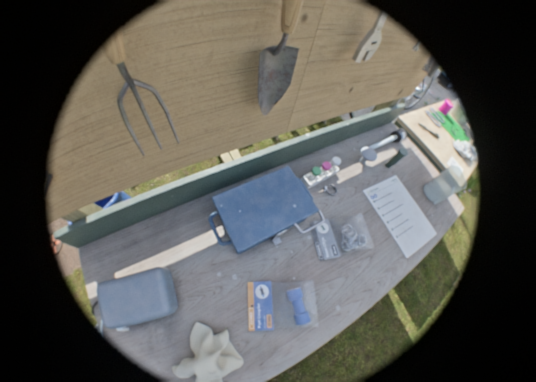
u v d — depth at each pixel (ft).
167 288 1.446
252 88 1.254
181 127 1.241
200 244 1.892
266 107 1.328
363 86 1.847
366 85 1.855
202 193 2.074
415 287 4.619
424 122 3.330
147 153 1.273
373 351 3.824
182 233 1.922
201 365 1.207
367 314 4.228
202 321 1.580
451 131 3.362
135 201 1.620
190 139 1.372
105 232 1.743
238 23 0.850
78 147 0.945
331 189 2.361
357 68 1.559
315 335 1.614
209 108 1.225
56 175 0.977
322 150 2.644
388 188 2.462
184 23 0.739
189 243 1.885
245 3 0.775
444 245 5.288
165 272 1.514
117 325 1.233
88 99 0.779
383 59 1.597
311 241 2.029
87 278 1.589
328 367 3.632
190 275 1.749
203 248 1.878
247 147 6.178
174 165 1.519
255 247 1.938
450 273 4.838
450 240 5.391
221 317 1.614
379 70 1.724
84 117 0.837
